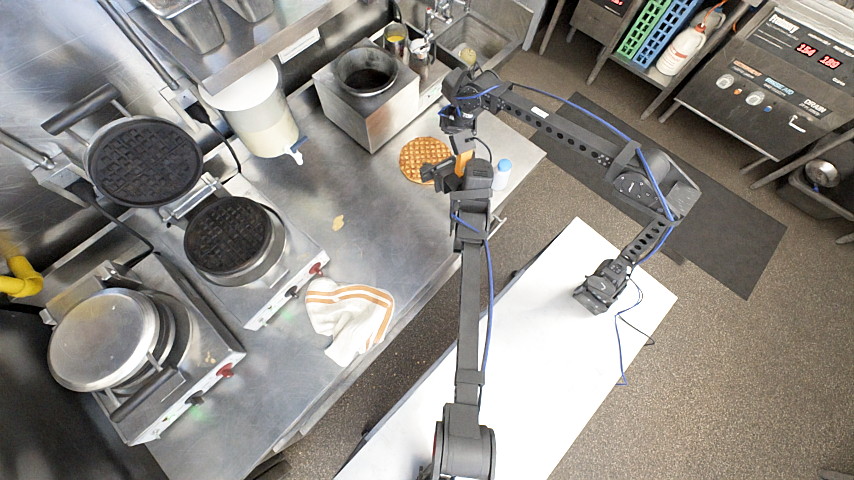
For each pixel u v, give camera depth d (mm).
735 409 1701
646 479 1584
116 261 1001
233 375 859
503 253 1970
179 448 835
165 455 829
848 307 1903
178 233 937
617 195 698
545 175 2167
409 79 1040
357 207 1083
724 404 1708
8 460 619
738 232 2051
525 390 999
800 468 1615
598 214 2076
